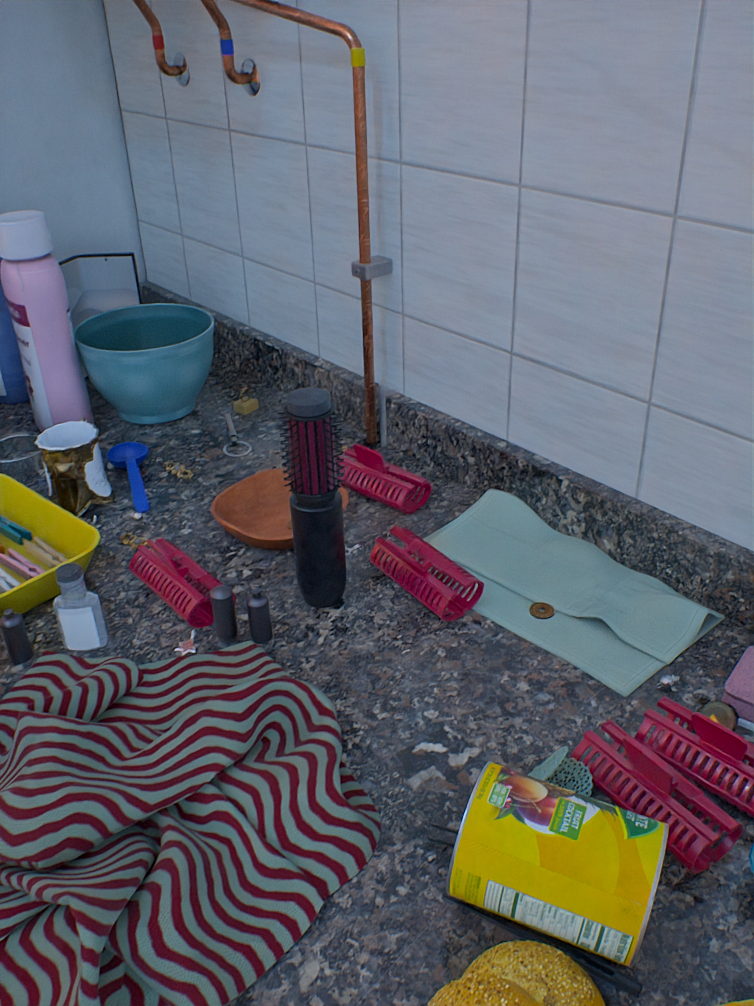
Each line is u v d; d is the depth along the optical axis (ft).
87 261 3.735
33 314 3.147
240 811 1.859
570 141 2.299
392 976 1.584
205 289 4.047
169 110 3.736
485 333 2.786
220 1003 1.500
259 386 3.795
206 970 1.540
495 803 1.575
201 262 3.987
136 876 1.650
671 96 2.048
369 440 3.299
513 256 2.587
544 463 2.748
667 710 1.994
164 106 3.755
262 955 1.608
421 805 1.904
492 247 2.636
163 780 1.826
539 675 2.234
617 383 2.464
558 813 1.559
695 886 1.716
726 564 2.328
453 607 2.465
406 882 1.746
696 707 2.122
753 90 1.902
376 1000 1.548
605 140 2.220
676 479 2.427
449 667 2.270
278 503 2.952
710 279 2.139
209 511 2.948
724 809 1.868
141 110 3.914
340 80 2.876
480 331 2.800
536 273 2.544
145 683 2.248
